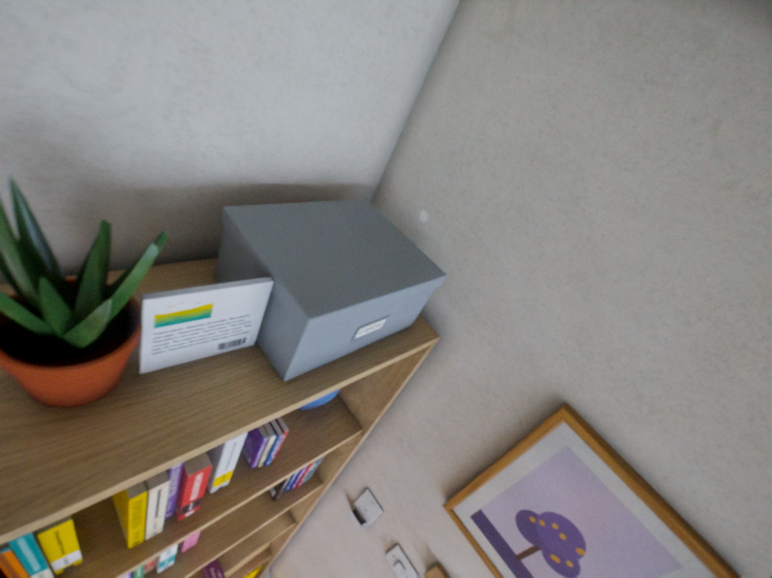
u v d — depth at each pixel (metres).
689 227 0.458
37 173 0.413
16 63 0.343
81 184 0.449
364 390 0.888
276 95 0.529
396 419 0.891
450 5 0.609
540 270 0.597
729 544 0.478
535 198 0.584
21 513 0.306
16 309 0.307
